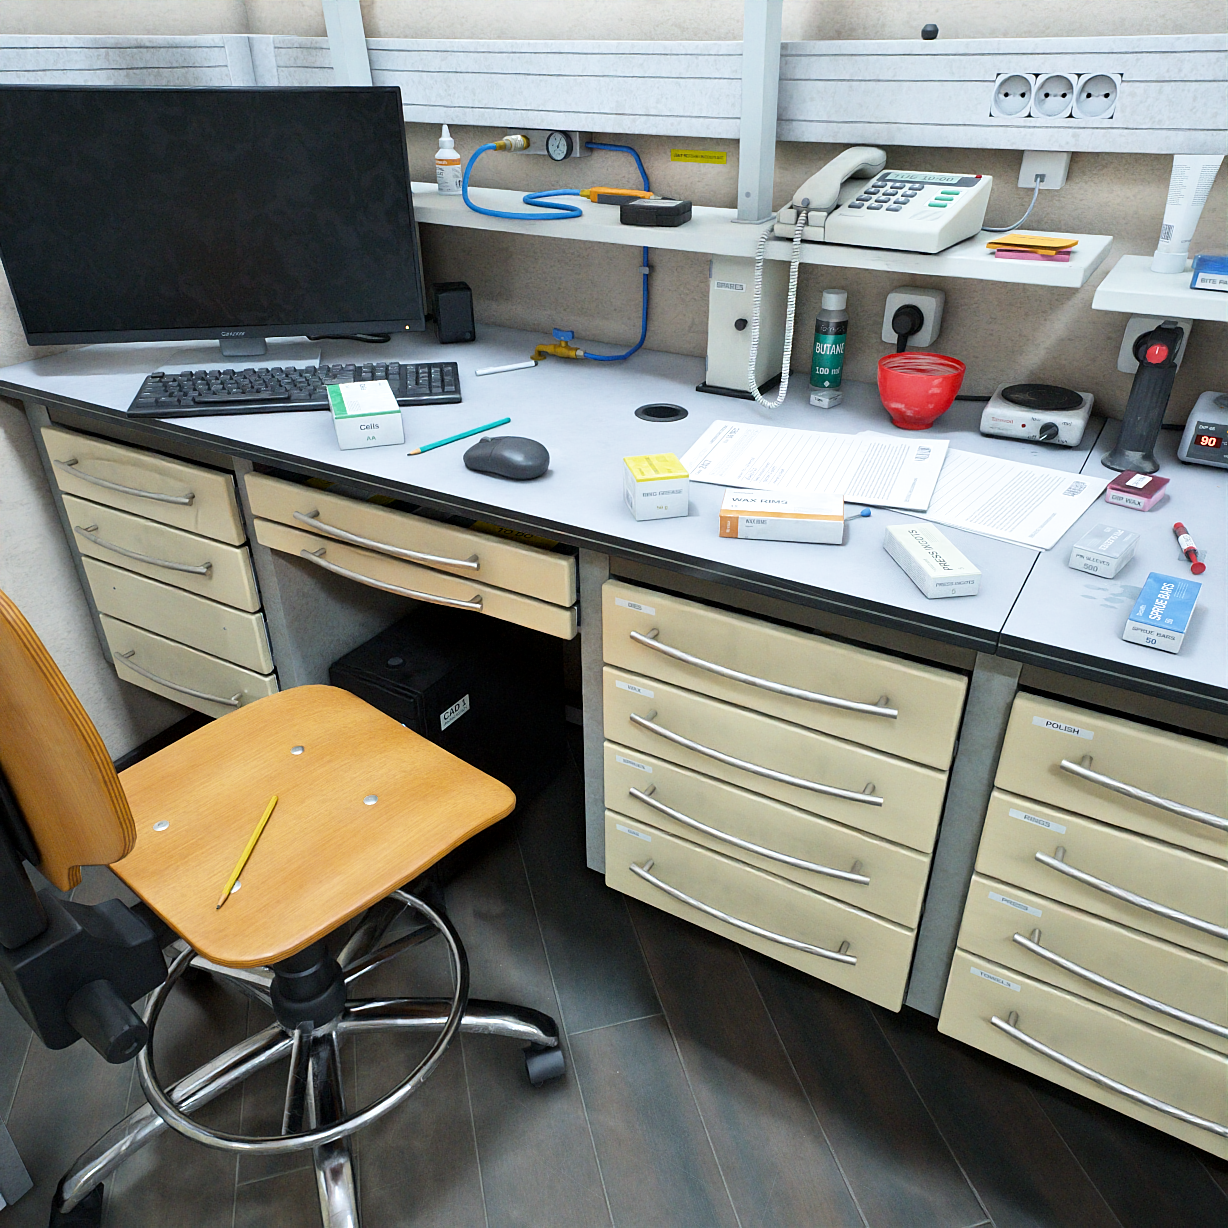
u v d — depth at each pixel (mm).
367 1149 1331
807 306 1488
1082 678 854
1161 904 898
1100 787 912
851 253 1202
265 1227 1249
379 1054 1450
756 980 1557
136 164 1380
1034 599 922
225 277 1468
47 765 818
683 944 1618
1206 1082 996
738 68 1335
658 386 1476
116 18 1583
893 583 949
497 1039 1469
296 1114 1192
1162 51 1110
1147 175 1213
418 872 1092
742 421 1343
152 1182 1299
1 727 827
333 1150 1193
